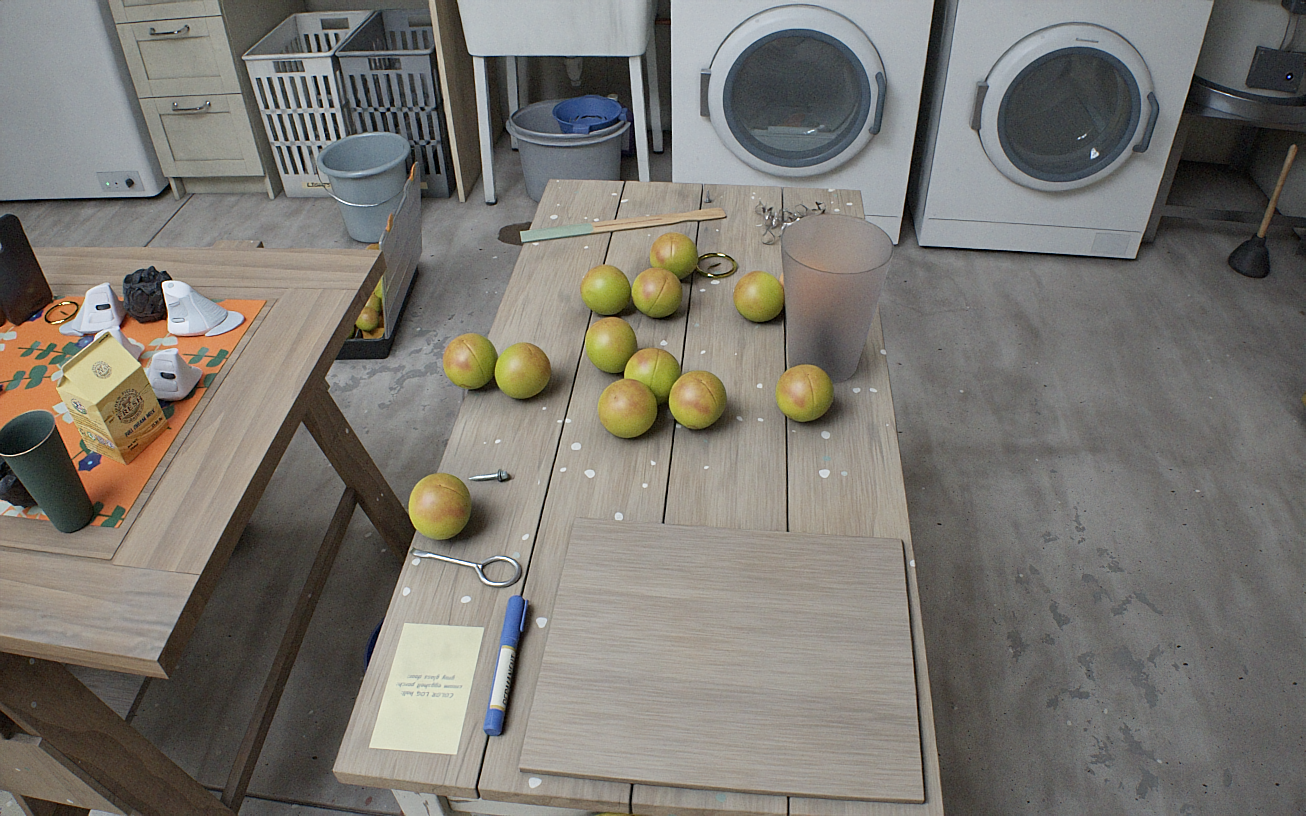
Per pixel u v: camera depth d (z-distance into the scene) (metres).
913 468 2.100
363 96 2.823
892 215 2.710
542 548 0.904
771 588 0.855
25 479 0.938
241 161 2.976
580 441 1.017
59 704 1.006
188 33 2.681
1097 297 2.612
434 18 2.630
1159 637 1.737
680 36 2.411
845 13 2.332
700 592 0.852
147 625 0.904
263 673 1.694
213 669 1.697
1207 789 1.490
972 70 2.399
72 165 3.009
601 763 0.724
